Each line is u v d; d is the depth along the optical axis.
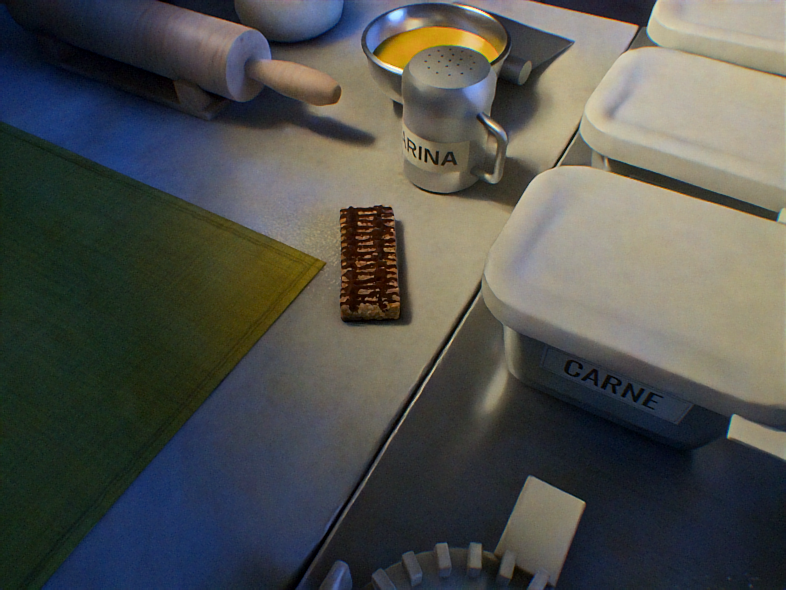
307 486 0.335
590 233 0.331
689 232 0.330
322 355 0.390
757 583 0.299
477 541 0.315
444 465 0.341
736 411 0.269
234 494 0.333
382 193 0.488
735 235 0.327
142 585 0.304
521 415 0.360
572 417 0.359
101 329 0.405
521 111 0.556
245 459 0.346
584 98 0.567
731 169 0.357
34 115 0.567
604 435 0.351
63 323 0.409
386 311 0.400
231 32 0.507
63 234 0.464
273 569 0.308
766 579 0.301
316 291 0.424
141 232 0.463
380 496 0.331
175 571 0.308
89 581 0.306
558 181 0.353
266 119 0.555
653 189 0.347
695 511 0.322
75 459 0.346
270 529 0.321
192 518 0.325
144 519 0.325
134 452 0.348
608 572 0.304
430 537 0.317
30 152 0.529
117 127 0.552
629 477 0.335
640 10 1.561
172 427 0.358
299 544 0.316
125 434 0.356
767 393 0.262
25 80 0.606
